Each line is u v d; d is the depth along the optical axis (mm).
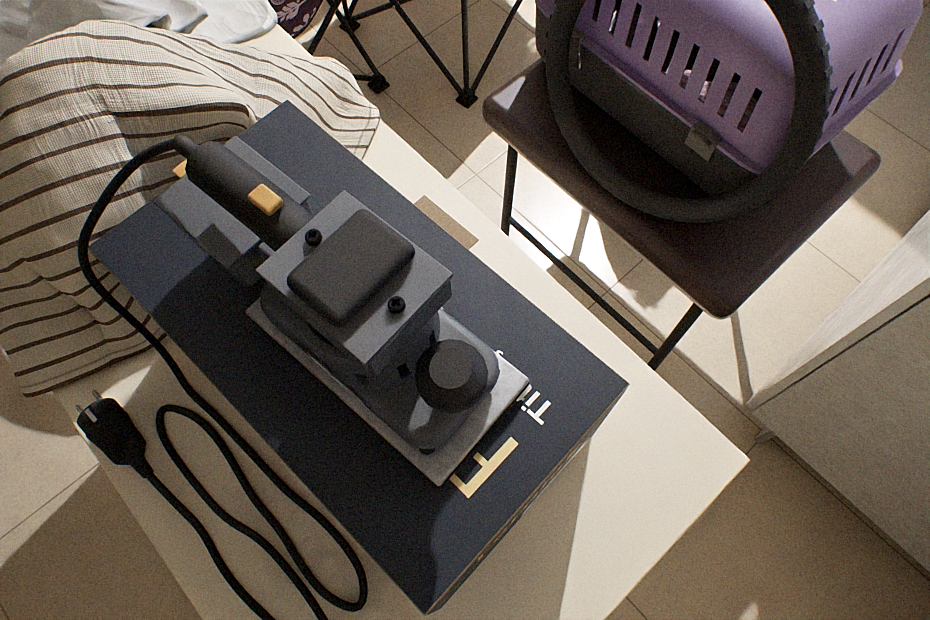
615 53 931
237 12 811
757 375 1481
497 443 421
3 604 1305
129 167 432
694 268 972
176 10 692
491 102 1112
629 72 924
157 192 572
